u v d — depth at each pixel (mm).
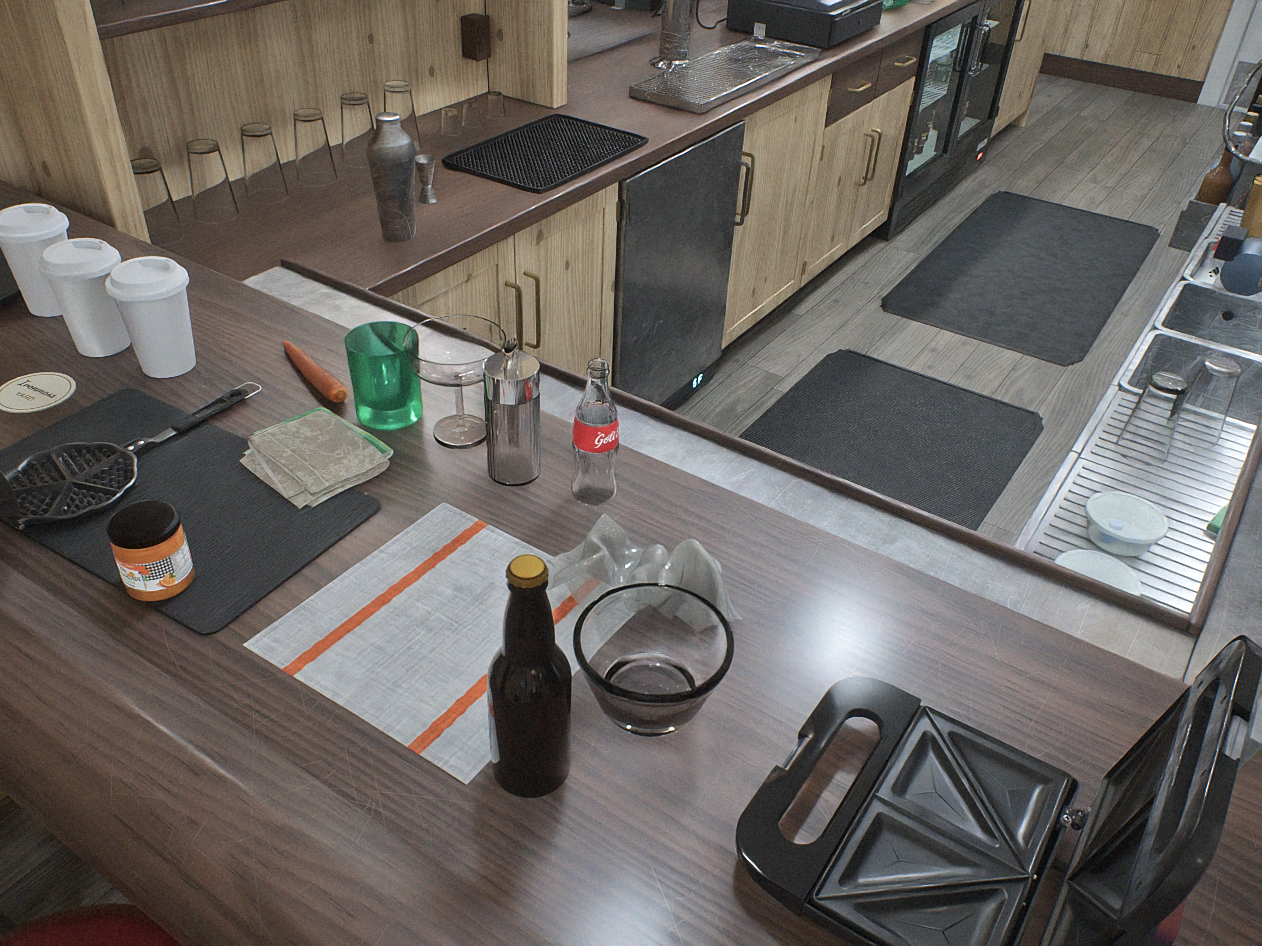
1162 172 5210
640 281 2758
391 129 1967
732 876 815
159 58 2064
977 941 749
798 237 3622
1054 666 1008
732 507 1187
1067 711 963
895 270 4189
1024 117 5666
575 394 1417
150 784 823
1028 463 3147
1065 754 923
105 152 1803
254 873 765
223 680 953
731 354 3601
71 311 1345
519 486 1202
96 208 1876
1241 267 2321
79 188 1876
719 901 797
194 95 2155
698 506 1186
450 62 2727
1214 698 713
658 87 2894
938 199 4813
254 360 1401
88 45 1714
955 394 3442
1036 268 4245
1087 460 1852
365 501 1165
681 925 781
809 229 3664
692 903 795
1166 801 653
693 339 3158
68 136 1813
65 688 899
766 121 3075
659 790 876
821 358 3603
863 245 4372
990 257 4316
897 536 1201
